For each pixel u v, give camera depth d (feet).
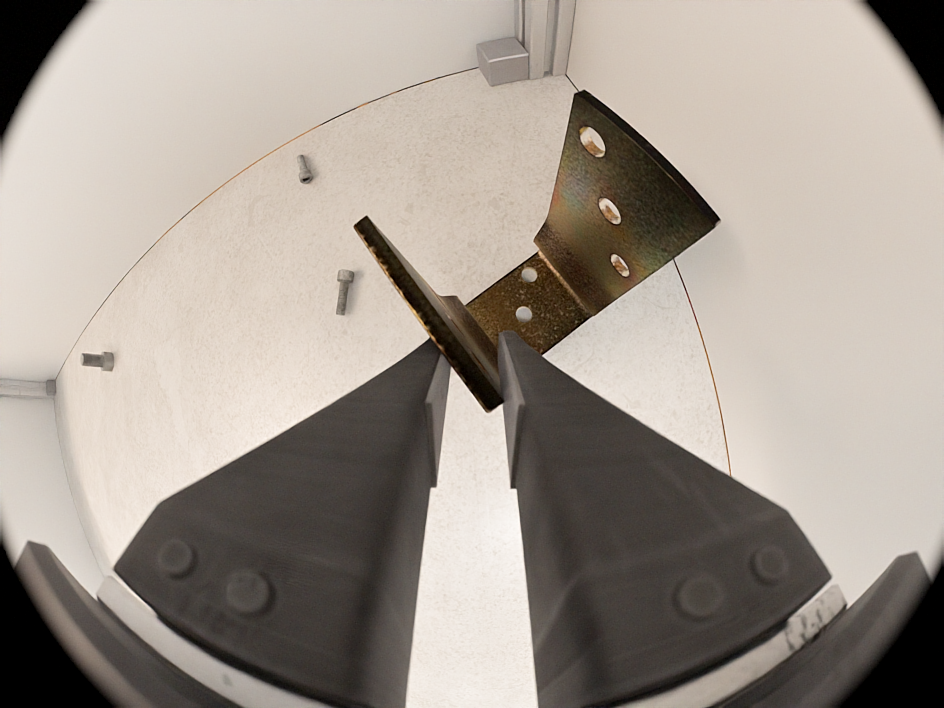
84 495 0.943
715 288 0.620
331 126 0.896
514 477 0.202
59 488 0.846
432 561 0.743
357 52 0.669
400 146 0.859
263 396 0.825
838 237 0.243
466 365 0.259
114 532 0.877
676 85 0.441
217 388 0.845
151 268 0.942
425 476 0.175
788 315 0.406
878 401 0.203
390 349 0.803
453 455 0.766
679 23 0.315
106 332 0.966
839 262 0.255
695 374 0.730
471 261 0.805
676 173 0.255
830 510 0.293
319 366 0.816
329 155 0.881
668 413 0.728
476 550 0.738
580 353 0.763
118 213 0.659
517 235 0.802
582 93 0.276
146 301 0.928
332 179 0.869
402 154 0.855
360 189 0.855
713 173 0.481
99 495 0.910
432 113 0.863
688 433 0.717
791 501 0.423
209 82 0.500
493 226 0.809
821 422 0.344
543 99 0.837
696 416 0.719
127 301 0.952
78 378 1.000
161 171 0.668
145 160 0.575
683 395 0.728
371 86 0.826
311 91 0.744
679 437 0.719
